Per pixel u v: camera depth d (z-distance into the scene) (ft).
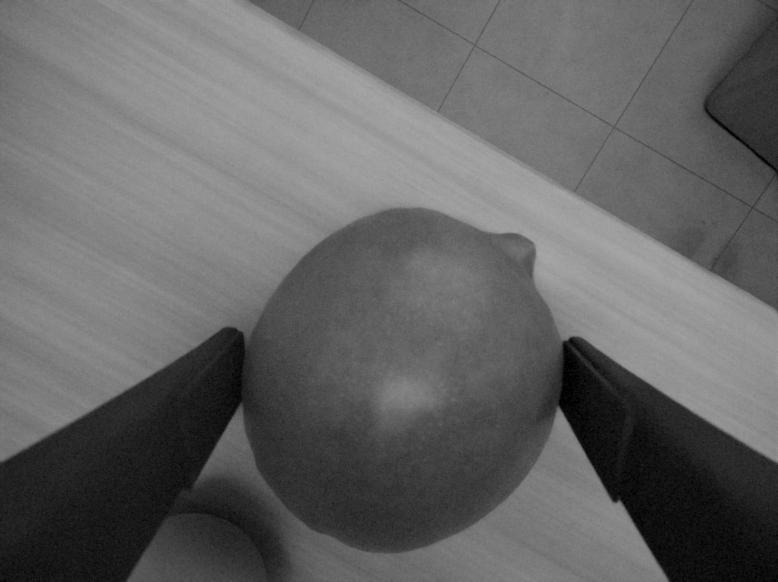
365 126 0.417
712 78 3.193
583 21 3.184
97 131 0.428
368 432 0.241
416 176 0.420
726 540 0.171
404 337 0.246
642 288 0.424
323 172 0.423
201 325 0.445
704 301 0.423
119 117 0.425
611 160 3.284
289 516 0.465
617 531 0.452
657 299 0.424
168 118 0.424
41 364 0.457
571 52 3.211
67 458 0.181
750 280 3.342
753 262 3.326
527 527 0.456
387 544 0.282
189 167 0.428
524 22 3.201
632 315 0.427
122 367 0.454
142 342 0.450
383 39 3.252
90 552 0.172
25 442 0.468
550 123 3.272
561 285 0.426
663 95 3.219
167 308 0.445
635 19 3.169
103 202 0.435
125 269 0.442
